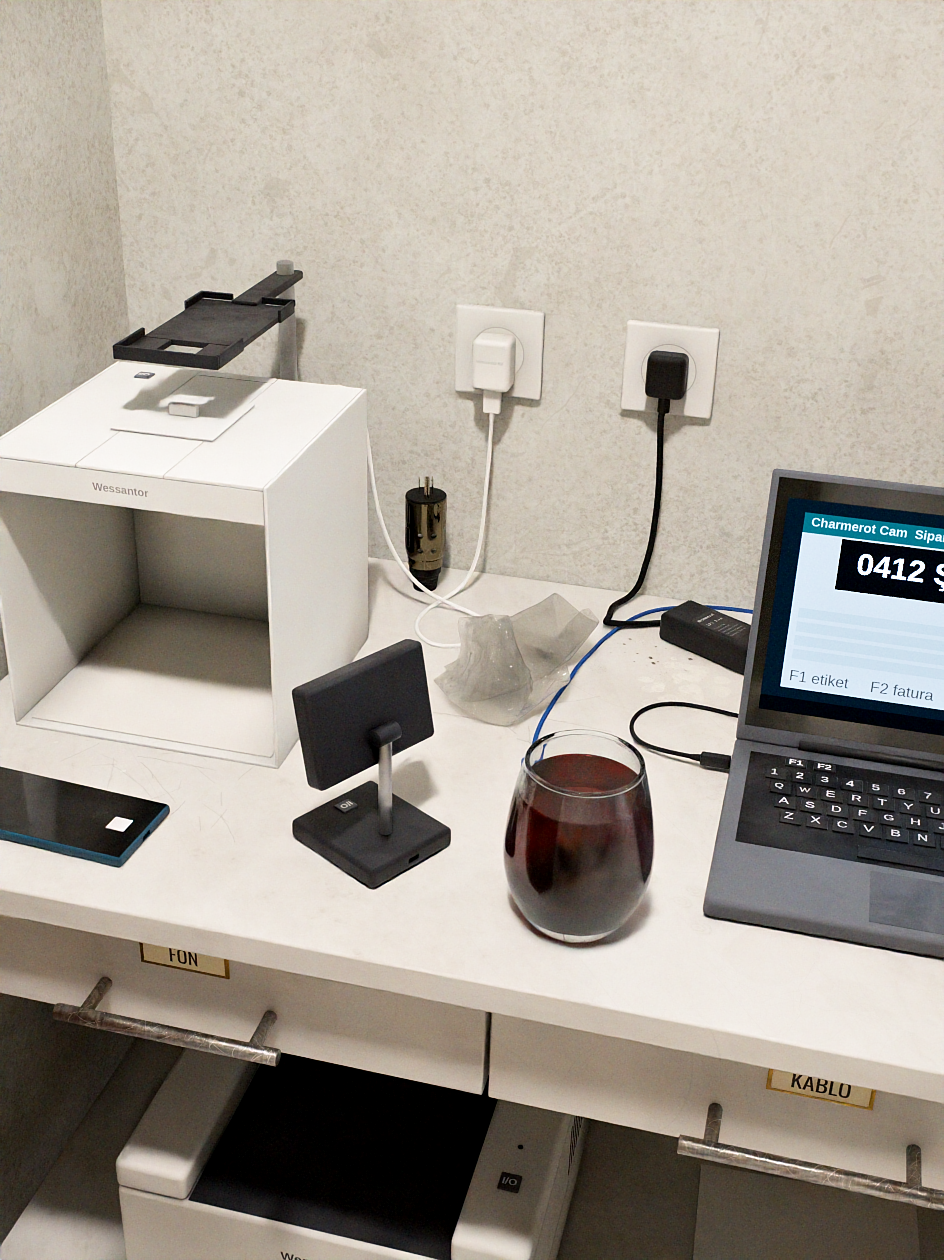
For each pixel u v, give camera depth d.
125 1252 1.407
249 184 1.389
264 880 1.055
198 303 1.275
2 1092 1.457
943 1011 0.954
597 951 0.996
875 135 1.233
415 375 1.433
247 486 1.070
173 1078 1.346
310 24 1.309
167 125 1.384
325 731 1.015
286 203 1.388
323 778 1.020
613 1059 1.001
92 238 1.391
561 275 1.353
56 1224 1.433
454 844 1.098
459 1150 1.319
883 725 1.175
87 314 1.402
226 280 1.438
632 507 1.437
